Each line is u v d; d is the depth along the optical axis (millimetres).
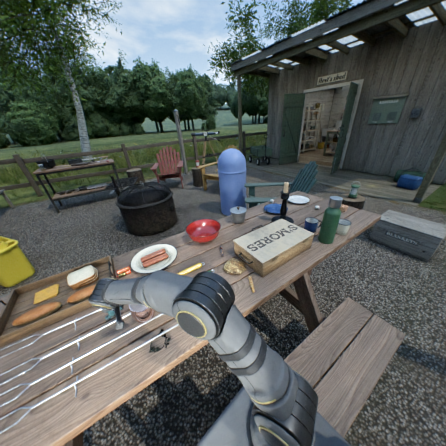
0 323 718
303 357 849
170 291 306
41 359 607
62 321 748
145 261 1017
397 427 924
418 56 3495
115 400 520
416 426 922
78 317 760
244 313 743
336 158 4820
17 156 4220
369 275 1807
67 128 27973
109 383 556
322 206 1547
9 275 1917
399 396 1025
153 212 2578
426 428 914
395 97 3913
